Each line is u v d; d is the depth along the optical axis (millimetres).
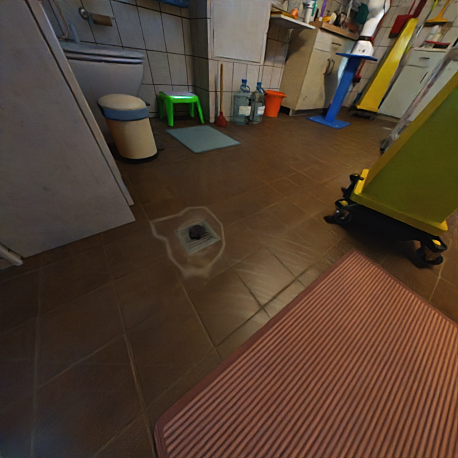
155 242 571
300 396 339
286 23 1539
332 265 577
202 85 1477
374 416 330
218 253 566
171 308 432
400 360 401
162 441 283
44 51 303
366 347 413
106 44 1123
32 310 398
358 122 2376
